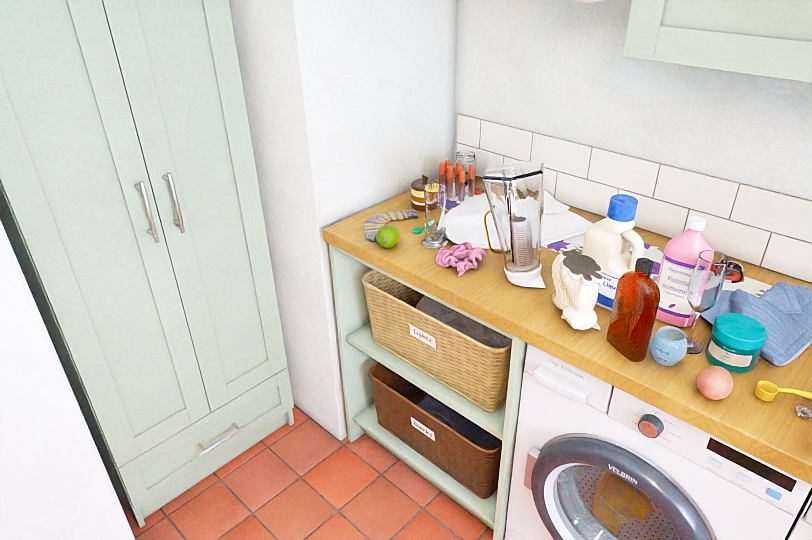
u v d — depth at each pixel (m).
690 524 1.211
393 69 1.729
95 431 1.749
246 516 1.936
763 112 1.362
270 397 2.114
